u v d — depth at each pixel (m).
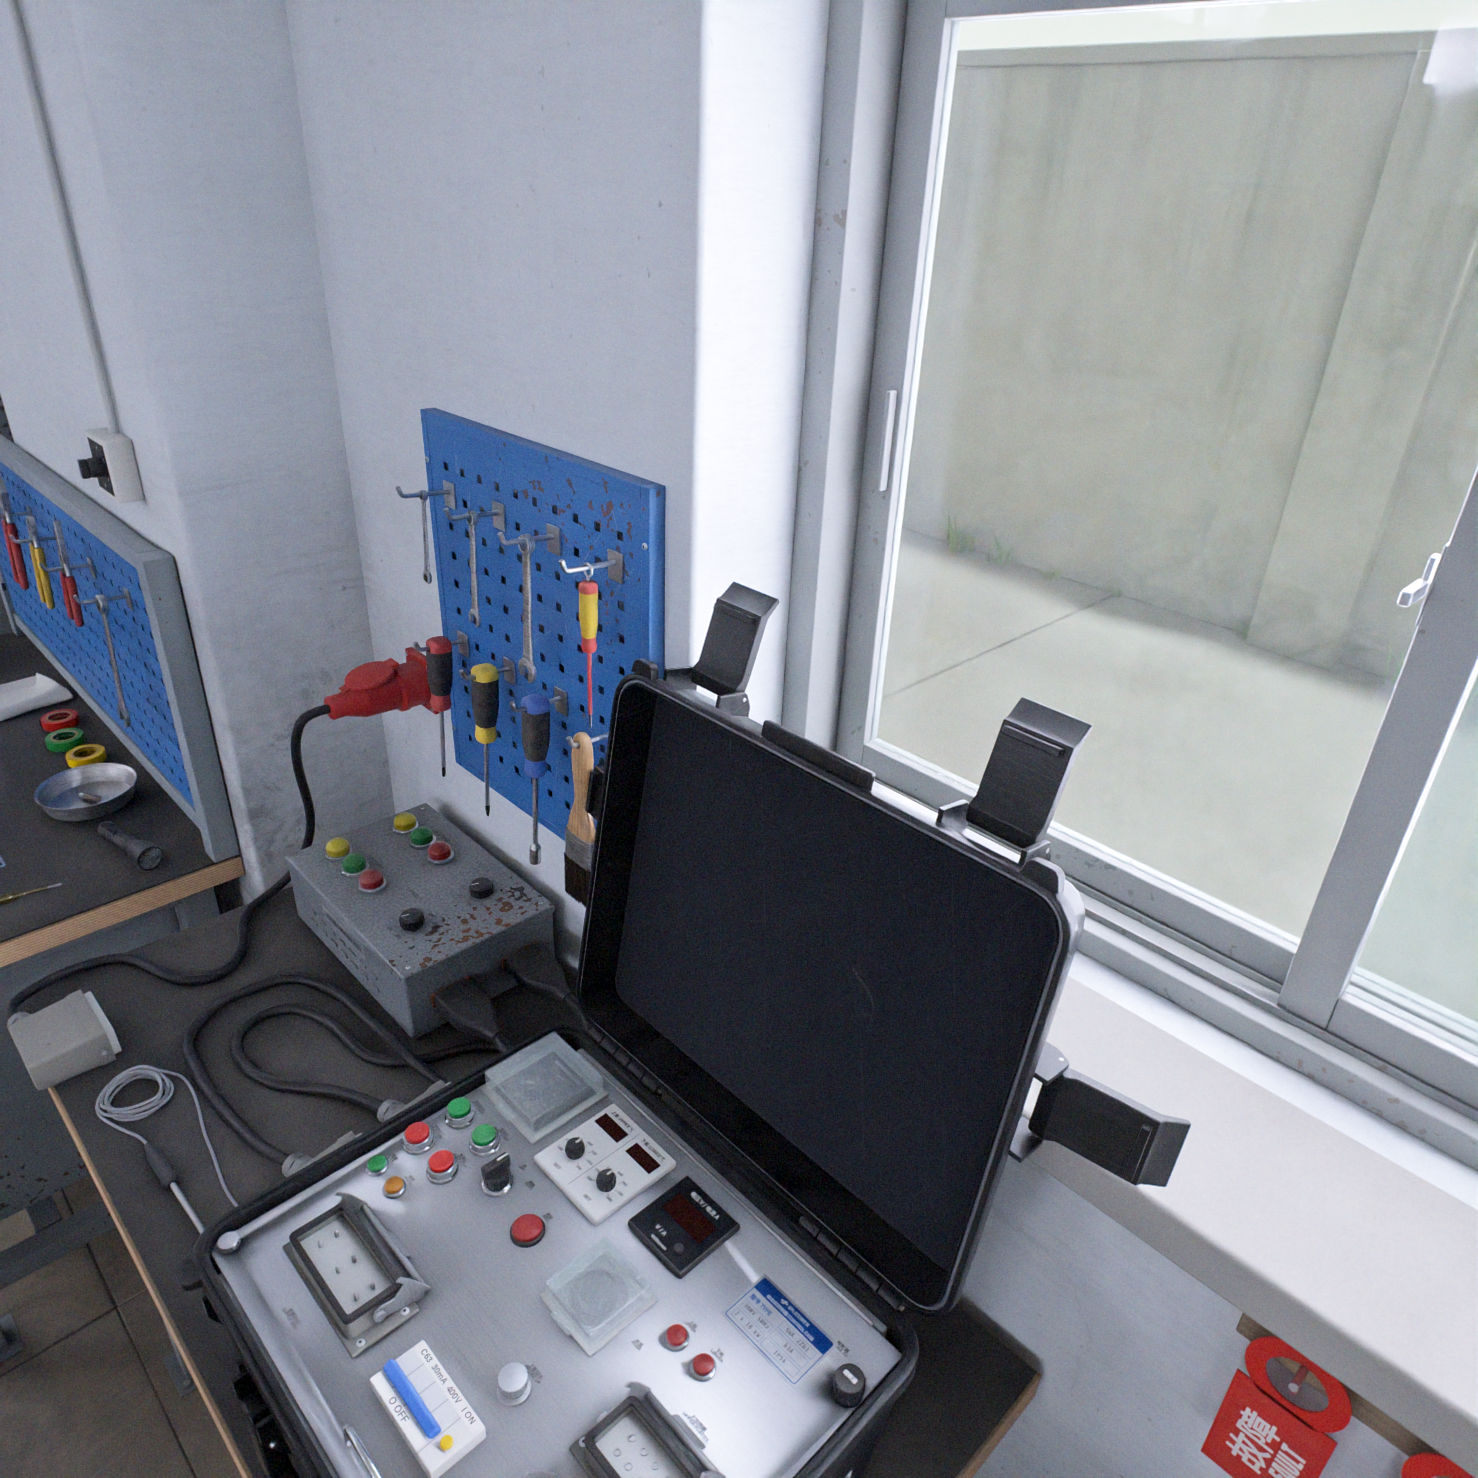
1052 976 0.720
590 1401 0.797
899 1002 0.874
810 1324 0.858
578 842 1.194
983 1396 0.982
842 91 0.915
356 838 1.535
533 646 1.259
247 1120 1.222
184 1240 1.085
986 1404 0.976
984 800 0.790
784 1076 0.985
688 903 1.046
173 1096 1.248
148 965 1.426
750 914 0.985
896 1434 0.949
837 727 1.247
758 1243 0.921
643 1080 1.059
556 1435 0.775
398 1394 0.783
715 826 1.001
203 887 1.656
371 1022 1.344
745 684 0.958
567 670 1.221
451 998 1.318
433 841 1.528
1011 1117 0.761
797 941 0.947
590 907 1.098
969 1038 0.829
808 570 1.122
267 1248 0.896
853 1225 0.917
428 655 1.354
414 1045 1.337
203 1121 1.218
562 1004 1.414
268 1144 1.168
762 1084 1.008
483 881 1.431
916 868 0.841
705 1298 0.874
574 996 1.429
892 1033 0.884
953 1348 1.022
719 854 1.003
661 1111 1.034
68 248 1.329
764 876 0.964
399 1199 0.944
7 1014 1.317
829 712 1.223
